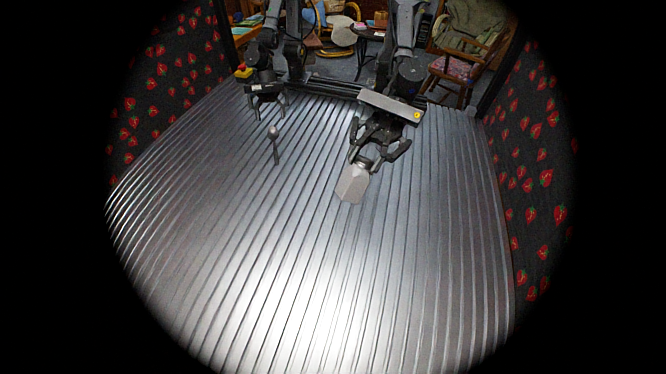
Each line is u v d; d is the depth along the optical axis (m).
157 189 0.600
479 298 0.451
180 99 0.807
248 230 0.551
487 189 0.656
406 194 0.632
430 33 3.181
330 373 0.358
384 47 0.732
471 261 0.520
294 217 0.569
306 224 0.558
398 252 0.520
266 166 0.677
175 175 0.637
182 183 0.621
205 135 0.759
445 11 2.748
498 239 0.547
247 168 0.669
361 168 0.403
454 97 2.390
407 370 0.362
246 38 2.254
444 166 0.710
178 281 0.444
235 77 0.985
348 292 0.458
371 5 2.909
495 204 0.624
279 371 0.354
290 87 0.960
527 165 0.545
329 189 0.631
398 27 0.498
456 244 0.537
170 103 0.765
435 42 2.361
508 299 0.445
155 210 0.555
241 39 2.183
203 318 0.402
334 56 2.808
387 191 0.650
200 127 0.788
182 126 0.795
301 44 0.838
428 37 3.321
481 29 2.381
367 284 0.471
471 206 0.613
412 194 0.633
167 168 0.654
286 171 0.668
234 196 0.612
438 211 0.612
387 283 0.475
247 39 2.275
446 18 2.818
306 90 0.950
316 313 0.428
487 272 0.490
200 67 0.858
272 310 0.427
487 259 0.511
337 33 2.610
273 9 0.638
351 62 2.829
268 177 0.664
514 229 0.539
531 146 0.541
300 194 0.624
